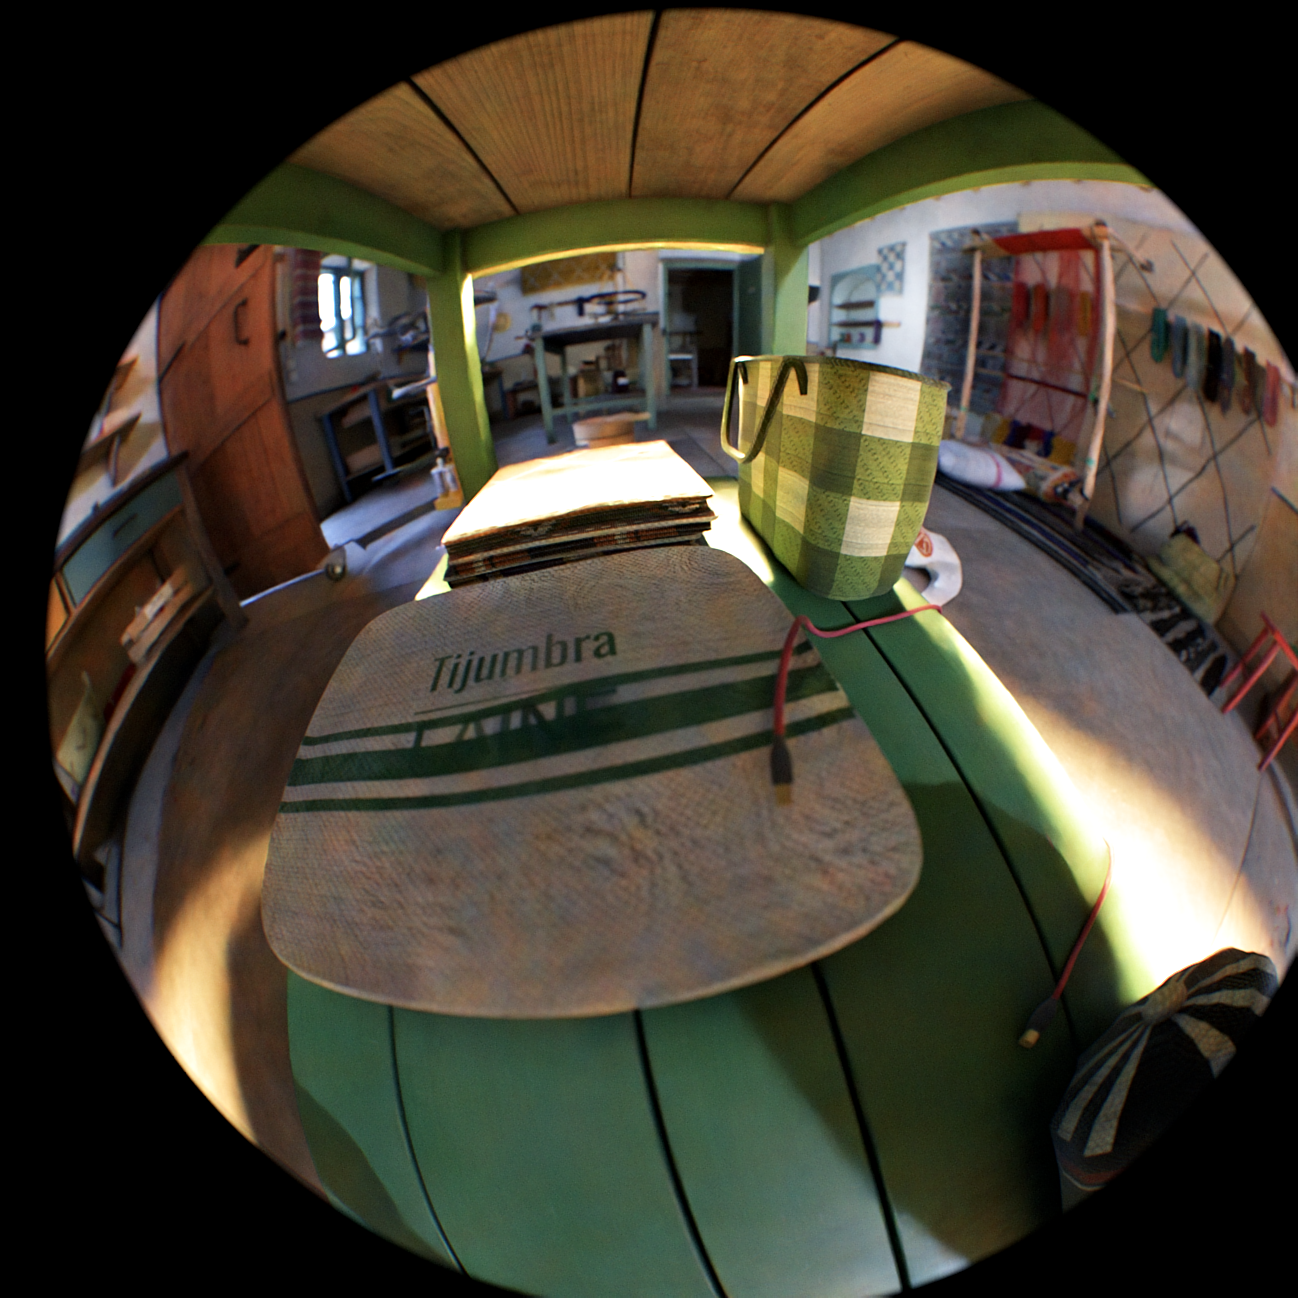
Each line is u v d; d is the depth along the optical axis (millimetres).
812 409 245
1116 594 794
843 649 281
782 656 177
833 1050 99
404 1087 59
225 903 166
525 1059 92
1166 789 311
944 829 173
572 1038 104
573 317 3539
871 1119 68
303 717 462
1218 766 287
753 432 379
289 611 768
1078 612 698
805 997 120
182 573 399
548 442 2001
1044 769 191
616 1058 99
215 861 202
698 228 294
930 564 800
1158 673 522
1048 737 435
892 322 2737
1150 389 691
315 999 74
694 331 7284
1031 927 121
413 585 780
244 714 448
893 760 209
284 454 609
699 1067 97
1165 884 203
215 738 382
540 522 286
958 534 975
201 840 209
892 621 308
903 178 101
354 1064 56
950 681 255
